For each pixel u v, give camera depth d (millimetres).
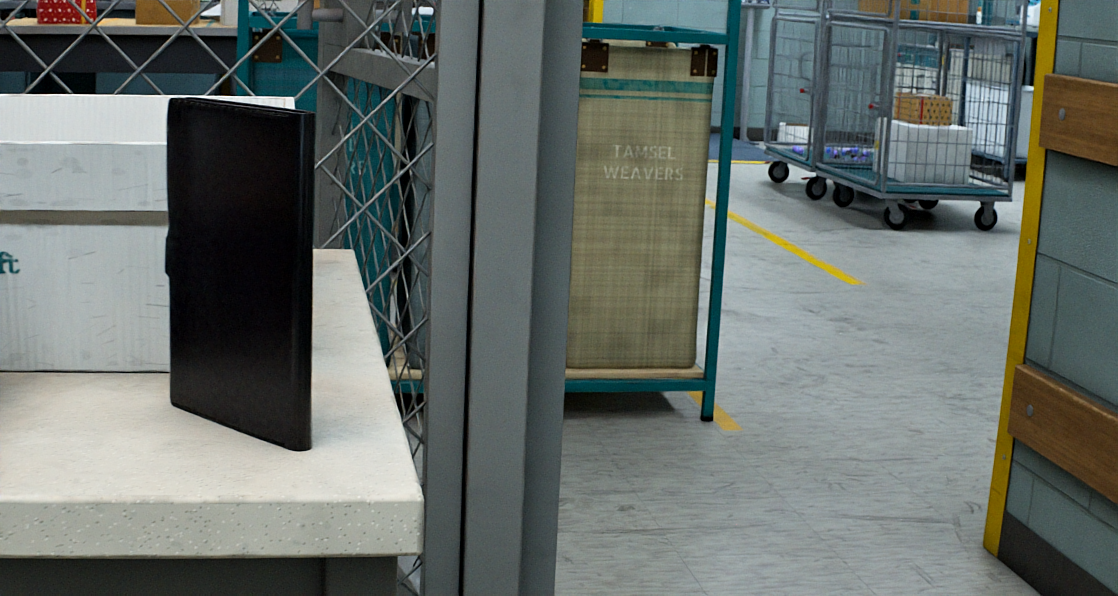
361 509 597
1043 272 2598
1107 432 2327
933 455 3381
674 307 3549
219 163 652
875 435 3521
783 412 3685
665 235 3507
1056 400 2494
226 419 674
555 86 1244
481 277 1203
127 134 987
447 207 1194
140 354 753
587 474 3146
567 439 3383
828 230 6632
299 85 3264
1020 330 2673
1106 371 2383
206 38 4791
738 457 3309
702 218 3518
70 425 663
